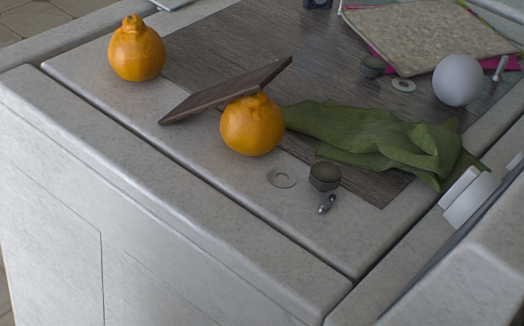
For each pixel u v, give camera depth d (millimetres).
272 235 697
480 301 501
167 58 902
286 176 764
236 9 1019
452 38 1010
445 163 769
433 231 730
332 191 755
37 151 838
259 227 703
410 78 939
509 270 474
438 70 878
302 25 1009
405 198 762
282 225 711
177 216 708
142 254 791
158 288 802
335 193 754
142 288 828
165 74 875
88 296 940
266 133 745
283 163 780
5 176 933
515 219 506
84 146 765
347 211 735
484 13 1116
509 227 499
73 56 884
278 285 654
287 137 811
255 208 725
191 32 957
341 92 894
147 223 751
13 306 1161
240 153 772
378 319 611
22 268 1052
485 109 906
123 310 893
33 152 846
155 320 845
